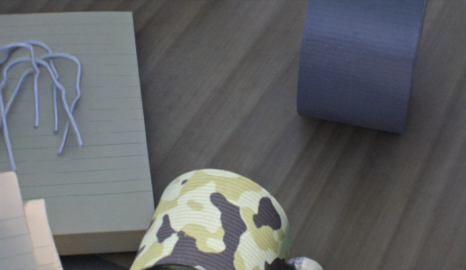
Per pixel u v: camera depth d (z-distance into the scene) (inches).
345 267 21.20
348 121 22.86
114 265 20.86
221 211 18.71
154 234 18.74
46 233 17.59
